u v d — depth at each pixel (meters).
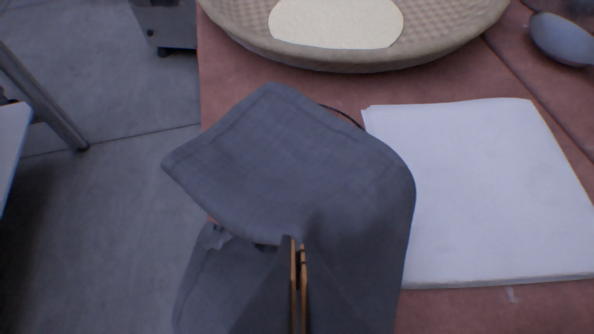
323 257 0.130
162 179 1.090
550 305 0.187
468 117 0.259
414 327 0.184
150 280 0.898
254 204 0.141
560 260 0.194
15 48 1.585
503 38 0.332
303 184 0.155
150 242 0.962
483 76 0.301
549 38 0.323
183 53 1.483
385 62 0.269
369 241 0.141
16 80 0.893
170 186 1.072
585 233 0.203
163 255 0.938
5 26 1.713
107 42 1.566
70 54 1.527
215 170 0.159
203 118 0.287
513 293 0.192
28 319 0.849
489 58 0.315
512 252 0.199
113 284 0.895
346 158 0.163
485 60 0.313
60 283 0.902
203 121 0.285
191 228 0.983
